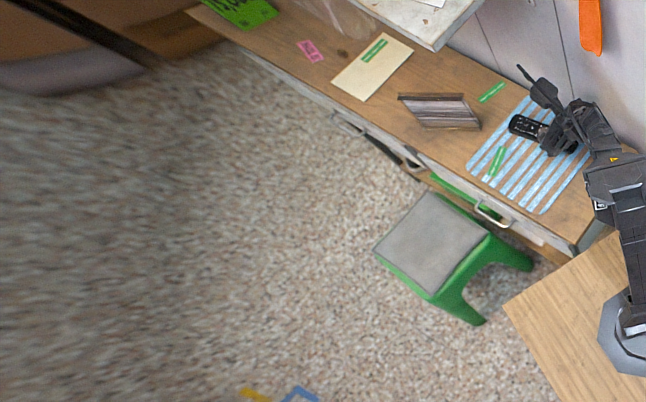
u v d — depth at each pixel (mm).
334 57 1009
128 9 1785
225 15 998
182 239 1669
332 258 1646
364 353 1533
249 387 1505
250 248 1659
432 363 1521
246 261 1643
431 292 1182
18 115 1793
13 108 1799
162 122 1812
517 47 862
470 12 554
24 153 1754
